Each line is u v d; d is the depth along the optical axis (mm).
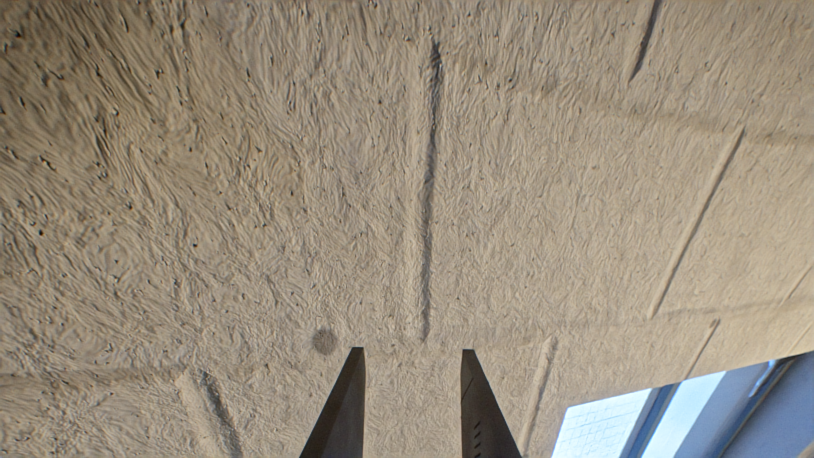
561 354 284
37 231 125
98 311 139
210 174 134
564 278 243
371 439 234
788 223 339
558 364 289
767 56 233
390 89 148
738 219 302
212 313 155
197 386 167
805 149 295
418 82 151
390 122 152
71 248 129
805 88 262
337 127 145
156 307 146
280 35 128
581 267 246
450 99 159
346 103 143
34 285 130
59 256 129
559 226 219
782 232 343
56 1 110
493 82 164
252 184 141
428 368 227
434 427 257
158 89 122
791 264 382
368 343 197
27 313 132
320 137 144
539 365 278
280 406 192
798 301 438
